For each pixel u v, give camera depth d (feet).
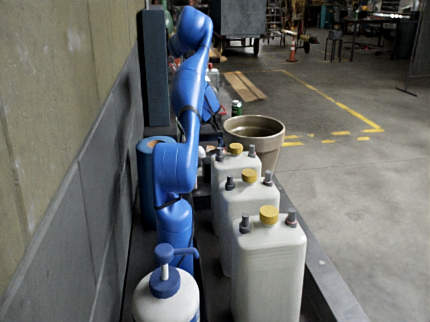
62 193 1.366
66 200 1.398
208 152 5.382
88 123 1.875
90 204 1.821
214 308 2.669
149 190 3.464
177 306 2.019
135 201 4.153
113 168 2.621
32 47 1.124
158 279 2.098
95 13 2.223
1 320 0.839
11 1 0.990
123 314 2.646
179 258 2.577
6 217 0.883
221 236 2.949
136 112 4.895
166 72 6.146
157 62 6.066
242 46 33.370
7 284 0.898
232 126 4.384
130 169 3.778
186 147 2.394
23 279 0.963
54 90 1.323
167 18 13.070
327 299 2.773
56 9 1.403
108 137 2.468
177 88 2.727
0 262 0.842
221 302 2.721
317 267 3.098
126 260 3.133
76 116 1.630
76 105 1.640
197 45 3.239
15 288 0.923
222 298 2.757
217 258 3.173
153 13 5.805
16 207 0.971
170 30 13.219
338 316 2.625
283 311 2.405
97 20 2.281
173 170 2.336
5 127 0.915
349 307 2.701
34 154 1.092
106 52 2.578
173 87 2.775
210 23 3.224
